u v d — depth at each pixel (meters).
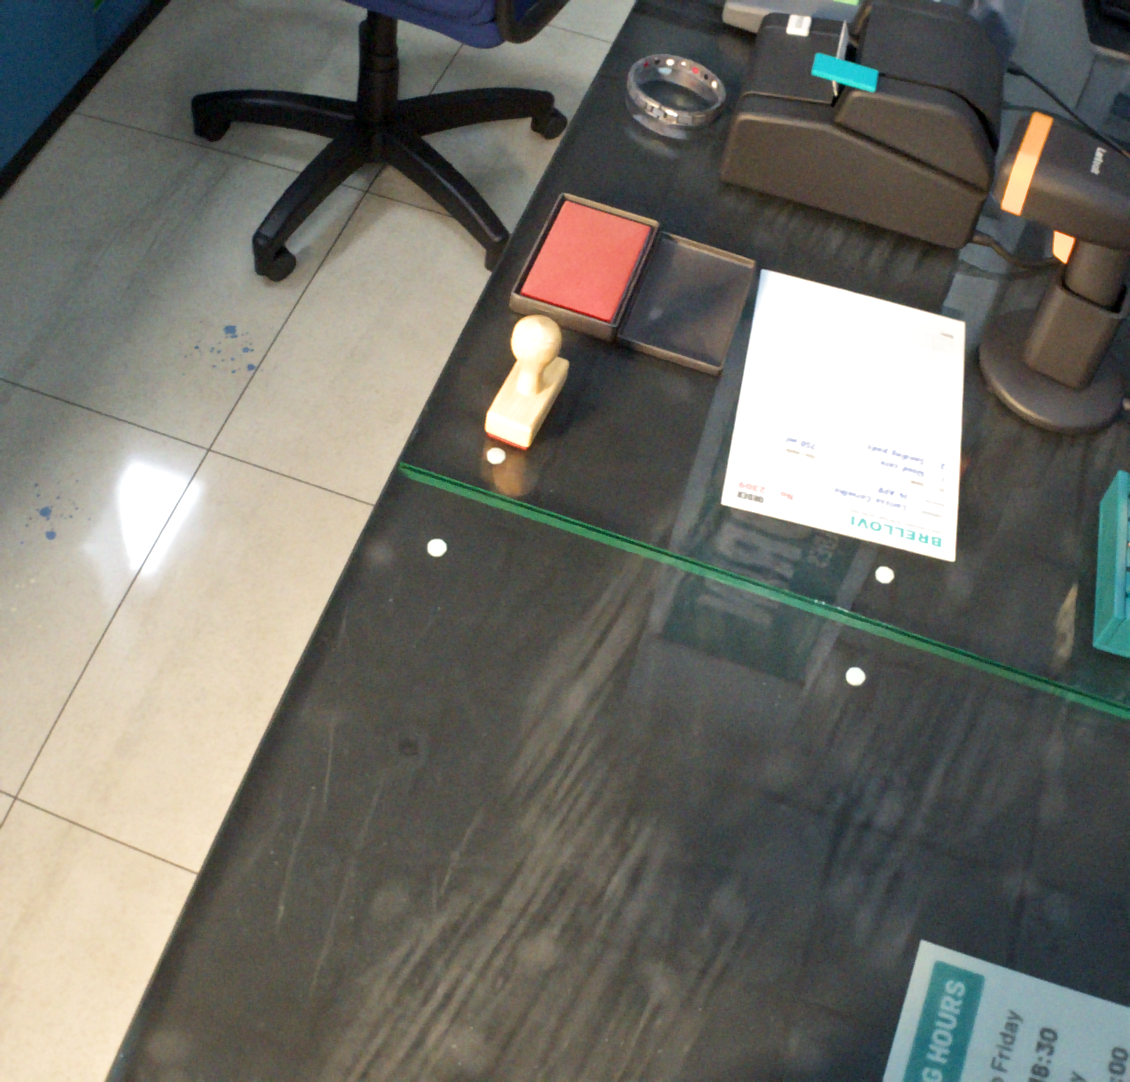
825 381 1.014
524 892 0.794
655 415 0.992
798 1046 0.762
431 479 0.940
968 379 1.050
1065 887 0.832
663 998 0.769
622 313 1.005
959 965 0.797
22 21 2.217
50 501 2.126
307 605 2.084
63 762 1.899
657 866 0.812
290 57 2.760
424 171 2.429
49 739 1.915
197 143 2.593
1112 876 0.839
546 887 0.797
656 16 1.252
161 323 2.342
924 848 0.837
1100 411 1.016
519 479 0.949
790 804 0.843
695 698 0.875
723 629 0.904
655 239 1.062
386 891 0.784
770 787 0.848
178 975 0.742
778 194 1.105
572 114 2.752
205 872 0.775
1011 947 0.807
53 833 1.841
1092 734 0.893
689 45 1.233
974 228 1.086
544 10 2.113
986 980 0.793
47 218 2.449
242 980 0.745
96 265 2.398
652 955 0.782
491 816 0.817
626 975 0.774
